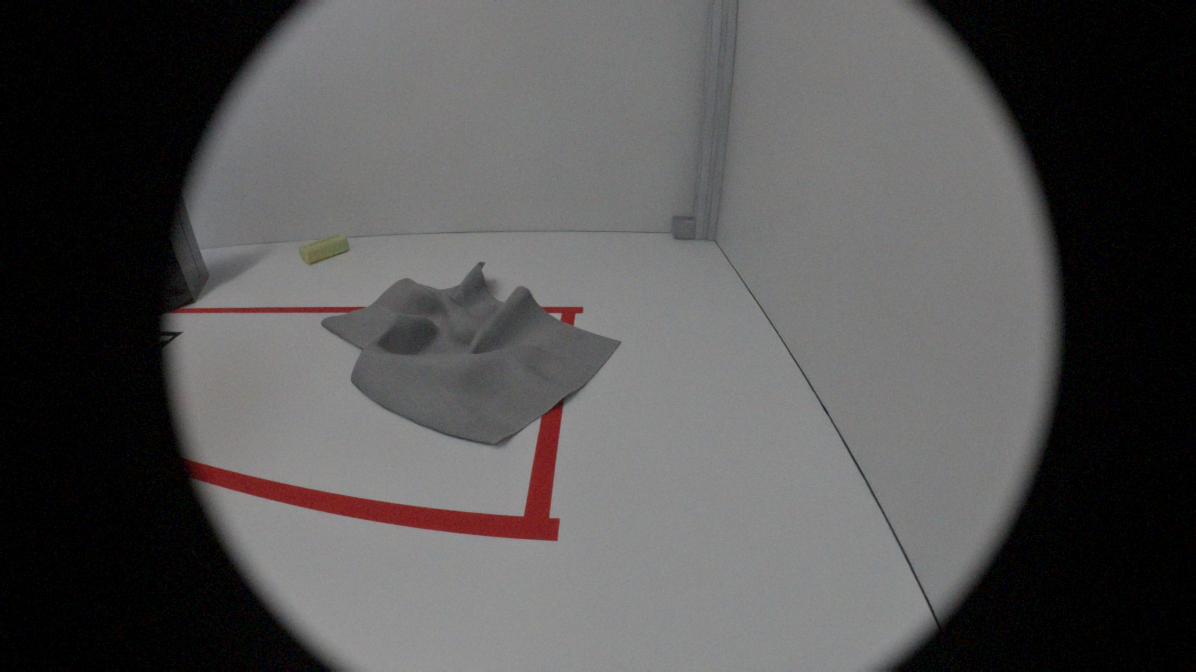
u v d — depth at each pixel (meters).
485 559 0.211
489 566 0.207
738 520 0.238
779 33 0.387
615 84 0.619
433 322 0.446
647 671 0.159
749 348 0.415
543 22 0.562
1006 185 0.143
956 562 0.160
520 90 0.621
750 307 0.498
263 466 0.249
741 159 0.561
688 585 0.201
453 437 0.297
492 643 0.168
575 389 0.346
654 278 0.569
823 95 0.314
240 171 0.660
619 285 0.546
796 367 0.386
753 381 0.366
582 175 0.703
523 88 0.620
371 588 0.185
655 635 0.176
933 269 0.201
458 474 0.266
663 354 0.404
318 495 0.235
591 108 0.640
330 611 0.168
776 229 0.445
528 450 0.290
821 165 0.332
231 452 0.254
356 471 0.259
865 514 0.233
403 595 0.185
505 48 0.582
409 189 0.707
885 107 0.231
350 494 0.240
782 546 0.219
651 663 0.163
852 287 0.293
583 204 0.732
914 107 0.202
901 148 0.221
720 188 0.675
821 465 0.275
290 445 0.271
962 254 0.177
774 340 0.430
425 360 0.320
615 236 0.734
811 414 0.325
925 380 0.207
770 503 0.248
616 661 0.164
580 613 0.186
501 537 0.225
